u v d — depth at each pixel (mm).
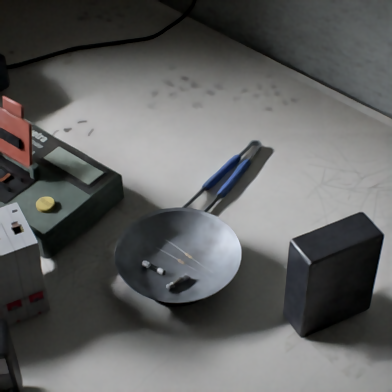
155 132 897
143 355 709
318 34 942
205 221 778
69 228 775
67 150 826
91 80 957
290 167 858
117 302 747
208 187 832
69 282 762
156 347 714
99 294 753
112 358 708
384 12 869
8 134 793
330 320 719
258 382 691
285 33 974
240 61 977
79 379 695
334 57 944
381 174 850
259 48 1015
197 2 1046
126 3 1058
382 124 900
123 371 699
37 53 991
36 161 818
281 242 791
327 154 870
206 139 888
